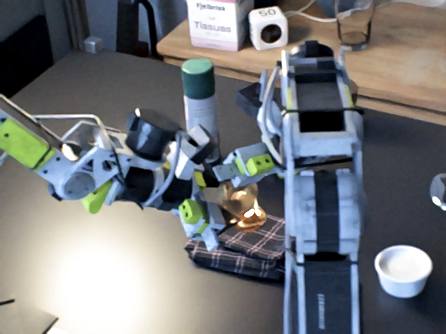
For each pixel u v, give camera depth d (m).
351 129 1.048
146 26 2.885
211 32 2.281
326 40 2.306
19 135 1.292
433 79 2.139
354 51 2.257
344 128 1.128
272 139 1.379
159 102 2.063
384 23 2.355
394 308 1.535
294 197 1.065
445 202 1.738
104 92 2.109
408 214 1.717
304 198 1.047
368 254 1.640
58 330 1.542
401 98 2.106
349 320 1.104
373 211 1.730
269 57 2.259
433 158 1.845
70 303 1.589
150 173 1.433
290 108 1.134
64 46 2.947
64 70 2.195
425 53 2.229
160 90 2.101
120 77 2.155
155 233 1.718
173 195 1.454
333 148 1.038
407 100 2.102
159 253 1.675
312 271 1.093
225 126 1.975
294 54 1.376
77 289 1.615
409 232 1.679
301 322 1.107
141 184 1.419
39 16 2.810
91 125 1.407
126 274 1.637
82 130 1.406
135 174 1.415
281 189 1.797
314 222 1.043
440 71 2.164
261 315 1.541
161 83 2.124
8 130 1.282
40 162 1.324
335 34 2.327
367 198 1.760
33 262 1.676
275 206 1.758
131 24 2.615
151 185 1.429
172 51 2.327
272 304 1.559
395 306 1.538
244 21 2.291
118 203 1.793
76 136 1.979
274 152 1.163
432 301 1.542
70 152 1.378
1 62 2.694
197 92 1.762
